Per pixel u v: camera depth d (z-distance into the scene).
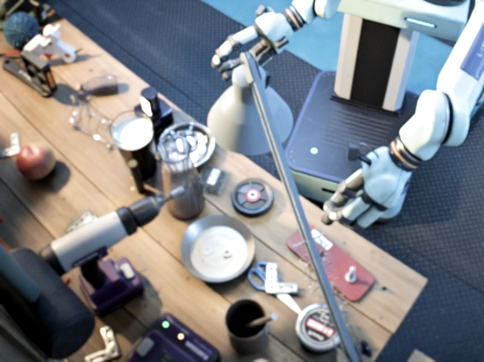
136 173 1.036
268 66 2.663
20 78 1.230
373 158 0.902
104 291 0.854
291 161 1.971
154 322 0.862
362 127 2.144
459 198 2.274
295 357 0.902
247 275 1.003
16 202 1.007
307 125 2.106
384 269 1.061
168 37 2.694
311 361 0.902
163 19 2.785
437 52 2.931
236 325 0.924
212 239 1.032
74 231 0.778
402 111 2.240
